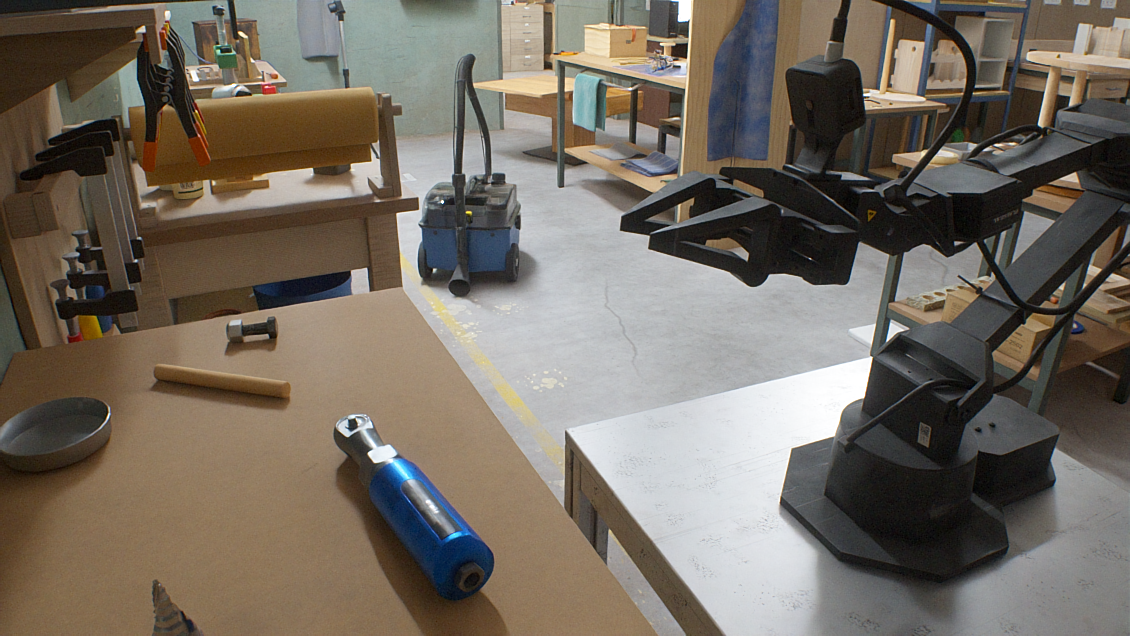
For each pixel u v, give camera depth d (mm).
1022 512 684
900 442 652
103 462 615
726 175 562
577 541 536
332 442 648
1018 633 552
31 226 814
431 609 476
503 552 525
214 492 582
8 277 814
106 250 945
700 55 3172
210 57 4529
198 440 648
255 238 1519
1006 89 5096
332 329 852
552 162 5288
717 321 2897
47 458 590
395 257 1644
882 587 603
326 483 595
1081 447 2100
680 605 629
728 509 698
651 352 2663
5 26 727
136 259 1176
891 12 4387
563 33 7358
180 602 476
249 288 2656
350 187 1642
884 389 669
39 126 1032
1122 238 2944
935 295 2513
